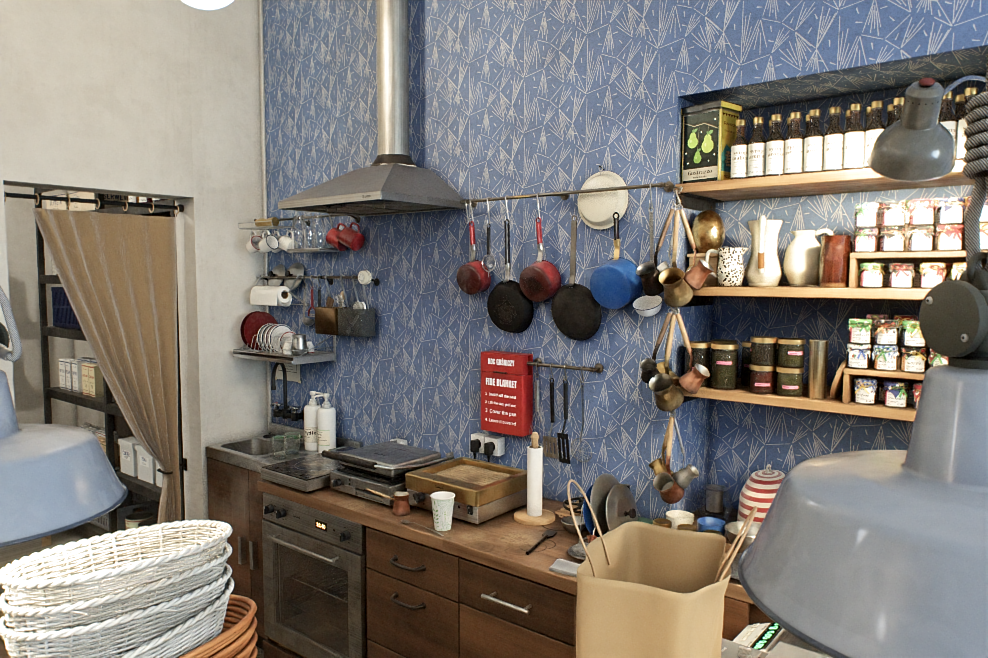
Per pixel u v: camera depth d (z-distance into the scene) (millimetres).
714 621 1054
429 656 2307
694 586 1214
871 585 438
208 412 3492
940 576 415
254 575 3265
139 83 3161
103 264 3188
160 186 3256
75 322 4613
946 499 462
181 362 3545
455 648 2231
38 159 2871
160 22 3219
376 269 3167
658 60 2276
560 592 1966
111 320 3227
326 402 3307
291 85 3473
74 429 918
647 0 2288
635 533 1255
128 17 3111
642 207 2341
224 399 3554
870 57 1900
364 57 3136
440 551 2252
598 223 2413
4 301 835
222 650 1008
